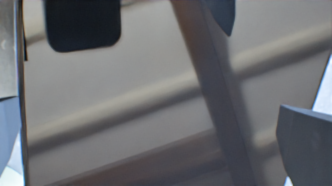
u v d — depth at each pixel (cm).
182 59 17.1
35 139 18.1
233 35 16.8
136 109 18.0
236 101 18.5
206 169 20.4
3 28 20.9
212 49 17.0
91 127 18.2
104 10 15.6
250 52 17.4
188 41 16.7
